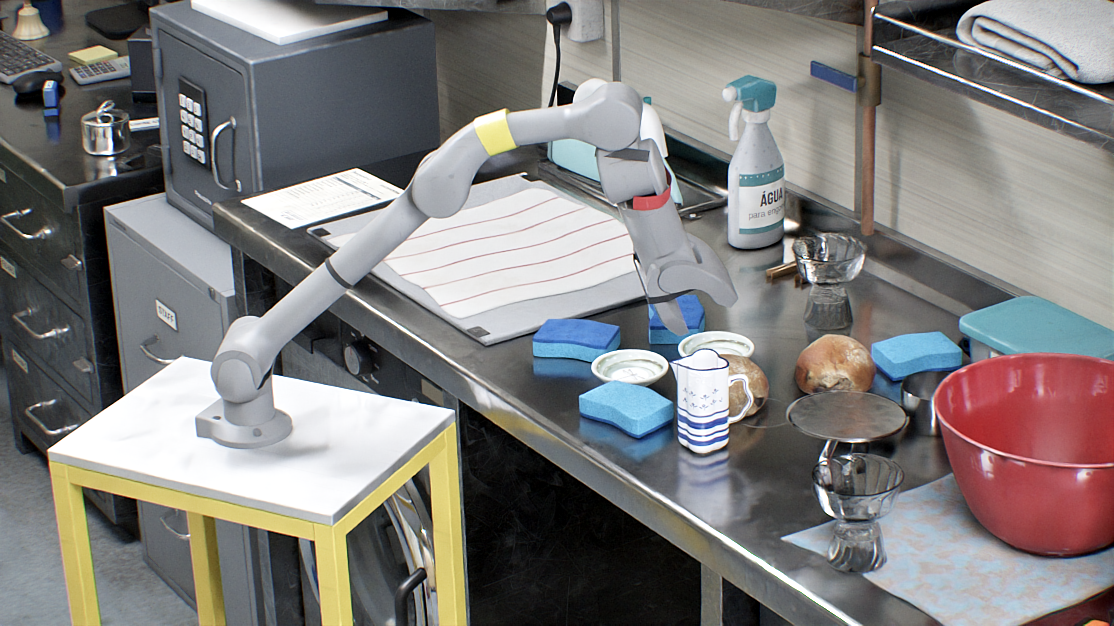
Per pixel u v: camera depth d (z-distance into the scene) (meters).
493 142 2.859
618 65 3.823
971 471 2.554
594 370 3.030
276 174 3.886
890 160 3.301
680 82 3.690
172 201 4.218
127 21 5.140
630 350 3.081
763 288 3.306
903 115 3.252
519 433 3.011
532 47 4.038
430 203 2.881
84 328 4.408
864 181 3.294
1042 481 2.494
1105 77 2.624
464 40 4.228
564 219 3.537
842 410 2.721
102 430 3.084
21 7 5.326
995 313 2.979
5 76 4.821
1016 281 3.138
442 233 3.505
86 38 5.081
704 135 3.672
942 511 2.708
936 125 3.198
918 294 3.265
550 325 3.151
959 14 2.851
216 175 3.918
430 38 3.961
